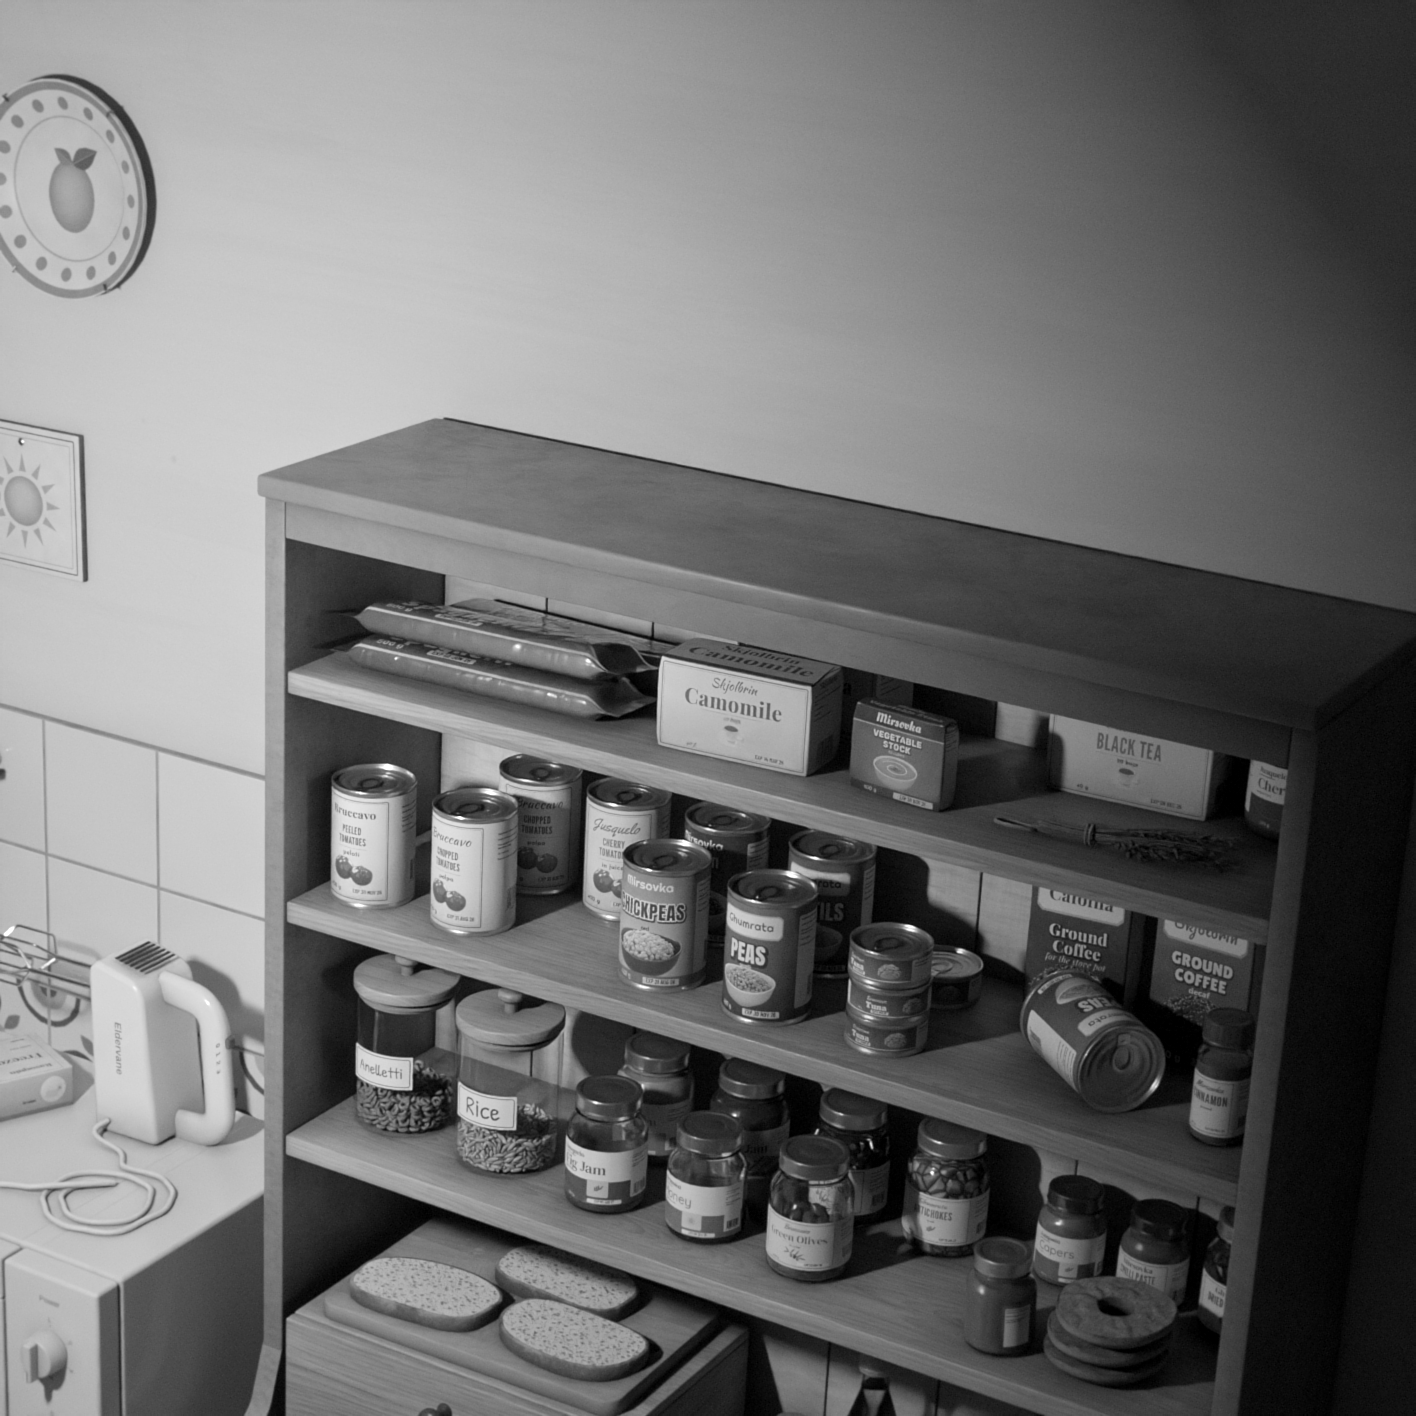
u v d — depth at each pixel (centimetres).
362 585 278.4
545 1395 279.3
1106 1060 245.4
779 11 259.0
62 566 315.7
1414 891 251.0
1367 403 242.1
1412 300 238.1
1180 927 252.0
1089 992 250.3
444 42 276.6
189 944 320.7
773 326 267.3
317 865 281.6
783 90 260.7
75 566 314.8
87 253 303.2
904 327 260.9
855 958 253.5
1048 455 257.2
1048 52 247.8
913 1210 270.5
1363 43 234.7
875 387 263.8
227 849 314.5
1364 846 238.5
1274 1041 231.4
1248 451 248.2
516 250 278.6
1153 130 245.1
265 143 289.7
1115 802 250.8
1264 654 231.9
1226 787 250.8
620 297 274.4
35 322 310.1
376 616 270.2
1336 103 237.0
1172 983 253.8
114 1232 289.4
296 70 285.7
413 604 271.6
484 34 274.3
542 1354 280.1
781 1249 265.1
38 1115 311.4
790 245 264.3
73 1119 311.0
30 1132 307.9
